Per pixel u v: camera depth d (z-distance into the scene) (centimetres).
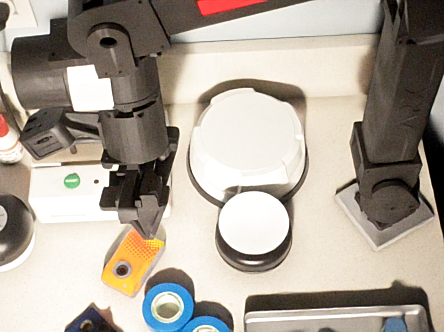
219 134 89.0
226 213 84.2
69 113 66.9
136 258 85.1
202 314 84.3
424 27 56.5
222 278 86.5
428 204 90.7
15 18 86.7
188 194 92.4
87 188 85.7
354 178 92.9
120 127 64.2
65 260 88.2
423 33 56.7
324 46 91.0
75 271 87.4
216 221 90.3
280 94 98.5
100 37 54.8
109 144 66.5
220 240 84.4
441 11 54.8
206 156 87.6
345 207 89.8
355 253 87.7
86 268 87.6
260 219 84.1
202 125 89.8
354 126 78.7
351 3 87.6
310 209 90.8
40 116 68.6
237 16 55.7
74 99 61.9
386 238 87.4
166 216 89.7
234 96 91.9
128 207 62.8
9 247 83.7
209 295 85.5
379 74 67.9
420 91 65.8
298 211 90.7
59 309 85.1
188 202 91.8
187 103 99.4
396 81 64.4
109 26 54.2
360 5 87.9
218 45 91.5
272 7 55.2
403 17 57.2
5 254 83.7
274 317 83.2
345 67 94.2
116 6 53.1
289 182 89.7
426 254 87.3
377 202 80.1
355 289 85.4
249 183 86.6
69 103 62.4
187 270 87.1
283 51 91.1
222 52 91.0
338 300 84.7
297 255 87.7
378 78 68.5
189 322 81.9
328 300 84.8
